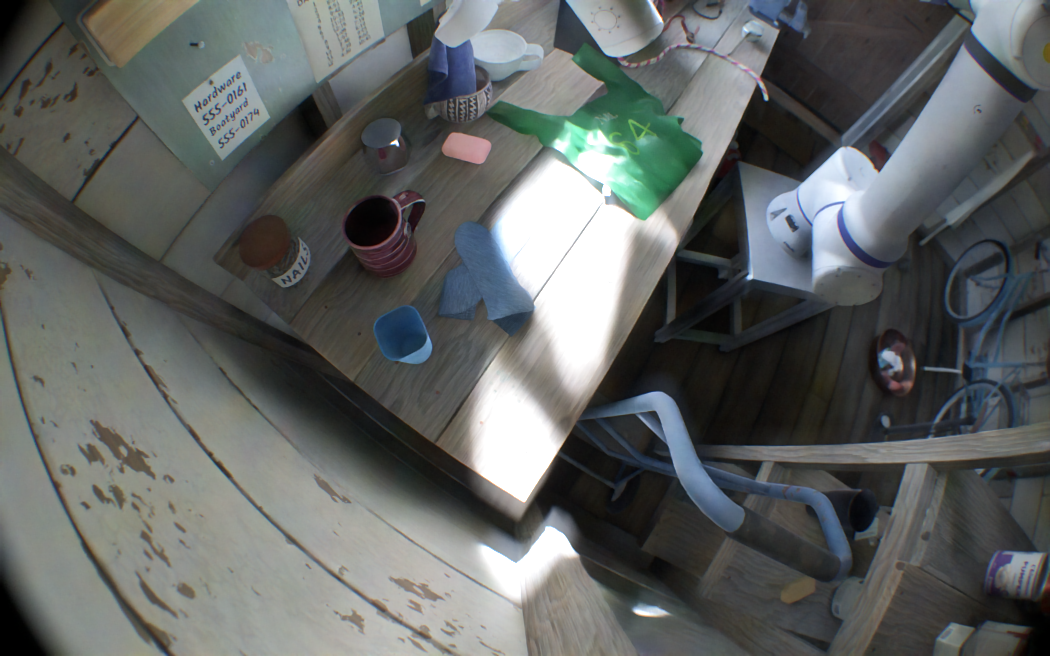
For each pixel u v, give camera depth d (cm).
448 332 58.0
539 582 41.1
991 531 28.6
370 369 55.1
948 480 31.1
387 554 34.3
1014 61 14.9
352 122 60.2
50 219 19.7
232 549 18.3
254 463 31.4
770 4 95.3
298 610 17.7
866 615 27.7
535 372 57.4
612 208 67.3
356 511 39.4
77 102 20.1
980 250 168.3
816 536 63.2
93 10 11.8
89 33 13.7
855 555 61.8
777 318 115.4
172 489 18.1
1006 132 103.3
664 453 130.9
